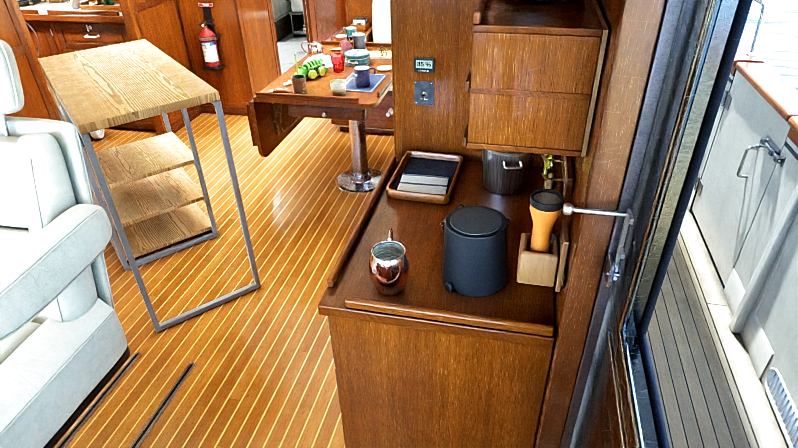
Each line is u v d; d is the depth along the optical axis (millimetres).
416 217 1426
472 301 1144
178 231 2874
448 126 1649
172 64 2342
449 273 1163
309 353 2209
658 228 727
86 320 1414
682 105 628
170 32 3975
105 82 2158
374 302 1114
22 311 1134
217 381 2095
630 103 716
